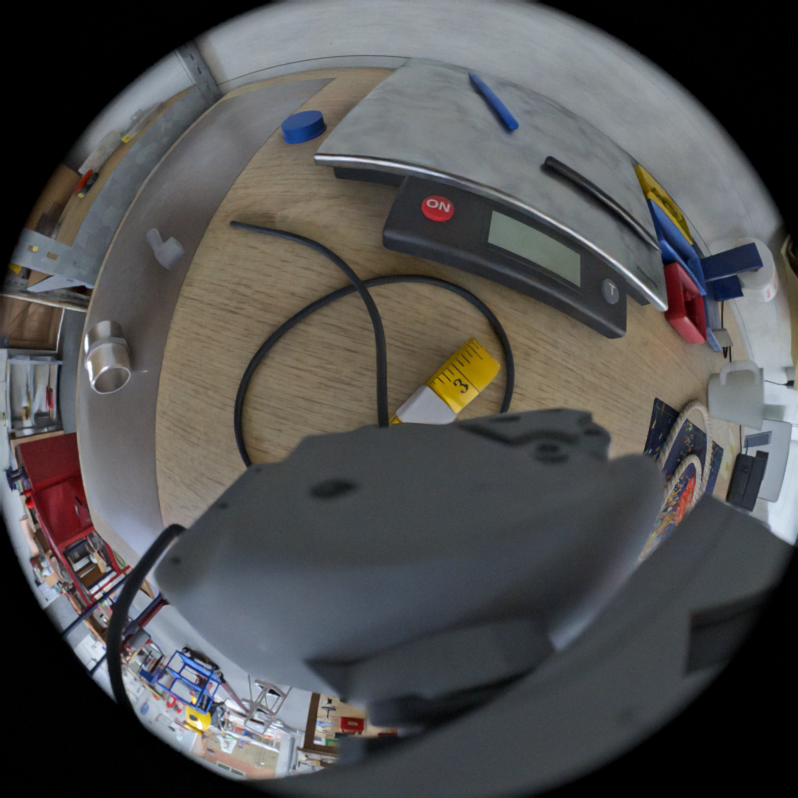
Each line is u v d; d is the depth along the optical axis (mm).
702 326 137
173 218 111
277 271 127
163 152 96
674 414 162
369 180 118
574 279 114
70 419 787
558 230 112
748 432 347
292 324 127
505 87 93
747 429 358
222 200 117
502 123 97
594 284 117
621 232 110
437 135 96
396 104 91
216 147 106
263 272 126
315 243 123
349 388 135
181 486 128
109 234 98
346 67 105
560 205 105
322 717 952
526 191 102
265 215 123
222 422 130
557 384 145
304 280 129
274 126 112
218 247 121
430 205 103
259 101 102
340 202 127
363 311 133
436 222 108
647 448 158
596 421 150
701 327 139
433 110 93
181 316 122
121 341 99
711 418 179
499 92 94
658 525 172
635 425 156
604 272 118
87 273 89
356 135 92
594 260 117
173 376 124
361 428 95
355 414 136
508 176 101
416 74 87
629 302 149
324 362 133
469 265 119
